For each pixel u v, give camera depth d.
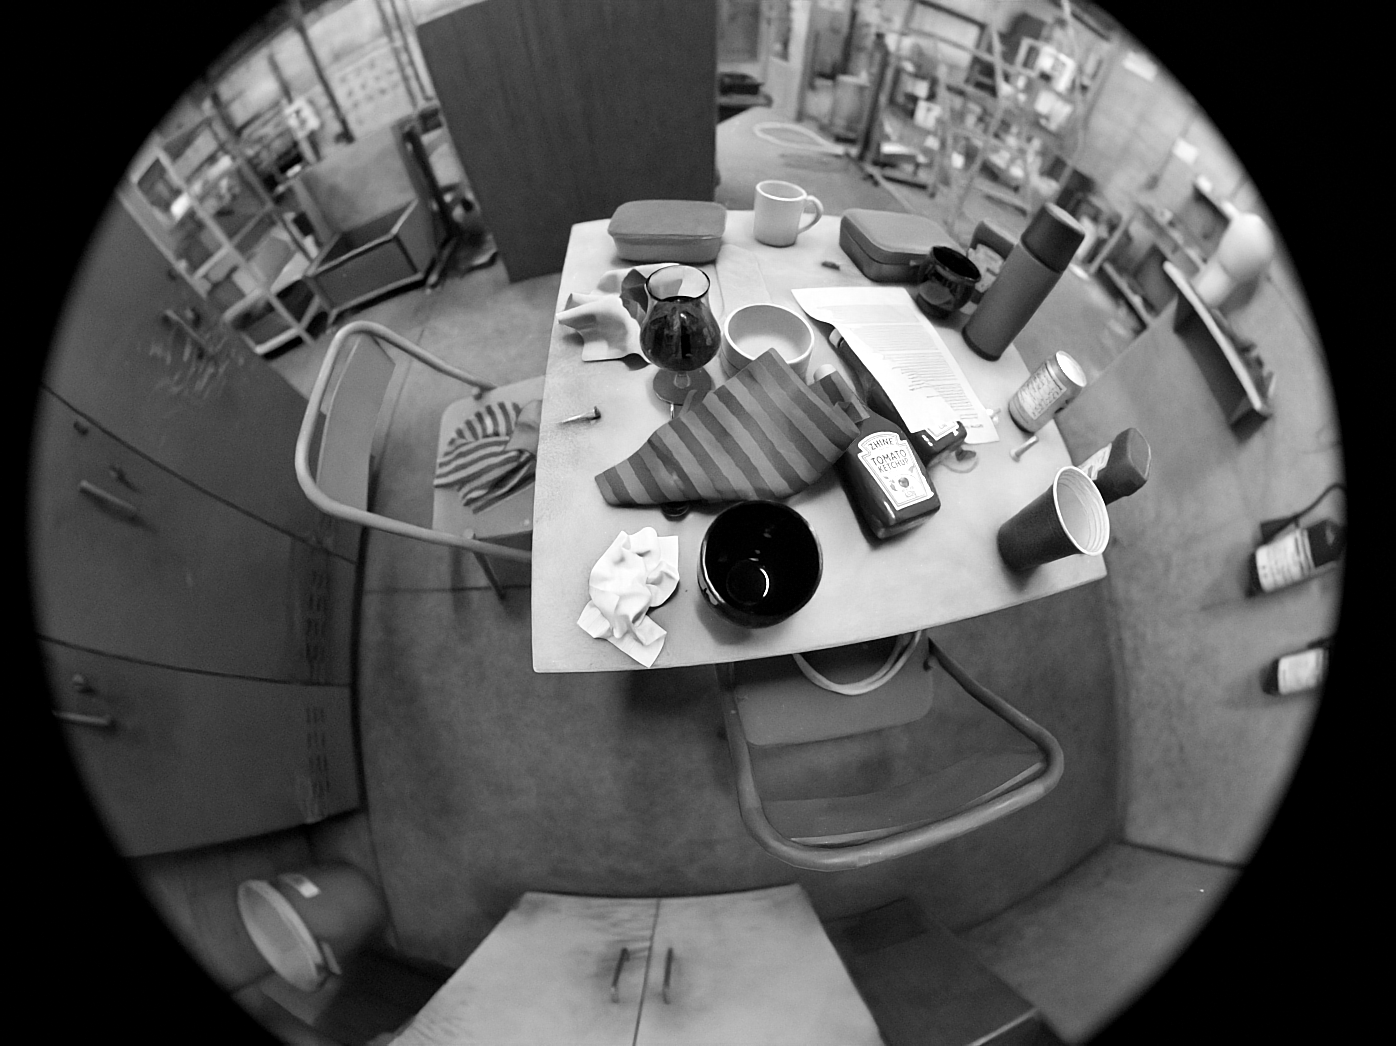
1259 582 0.323
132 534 0.282
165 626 0.344
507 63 0.667
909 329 0.501
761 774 0.941
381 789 0.889
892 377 0.413
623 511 0.410
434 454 1.300
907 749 0.939
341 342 0.491
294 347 1.657
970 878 0.748
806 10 1.506
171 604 0.370
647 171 1.198
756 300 0.511
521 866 0.834
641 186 1.263
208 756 0.362
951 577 0.377
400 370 1.468
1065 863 0.688
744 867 0.841
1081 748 0.854
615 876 0.834
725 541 0.357
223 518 0.548
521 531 0.709
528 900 0.709
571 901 0.731
